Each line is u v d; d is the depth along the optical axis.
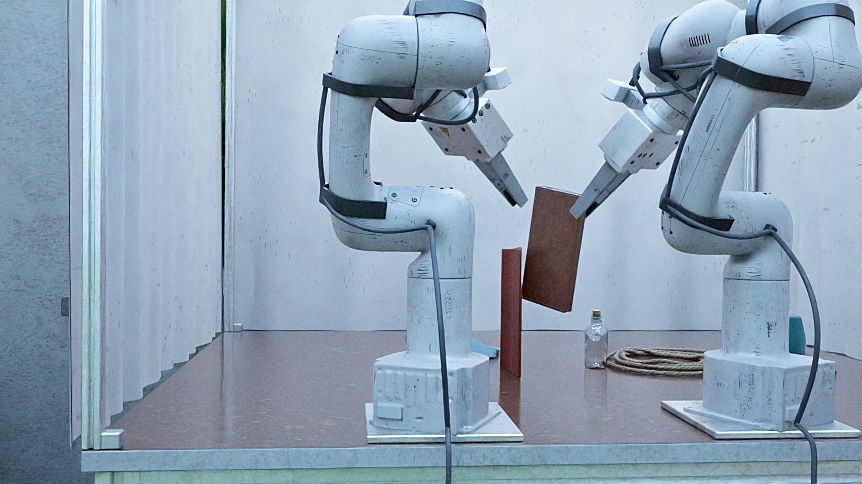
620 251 2.023
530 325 2.015
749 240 1.030
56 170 1.968
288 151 1.939
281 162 1.941
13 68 1.952
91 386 0.906
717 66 0.923
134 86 1.154
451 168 1.985
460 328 1.006
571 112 2.012
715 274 2.052
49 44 1.960
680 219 1.002
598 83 2.007
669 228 1.028
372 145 1.955
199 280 1.681
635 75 1.232
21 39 1.953
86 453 0.903
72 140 0.934
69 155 0.896
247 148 1.945
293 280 1.947
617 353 1.579
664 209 1.015
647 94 1.205
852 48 0.941
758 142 2.176
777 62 0.905
